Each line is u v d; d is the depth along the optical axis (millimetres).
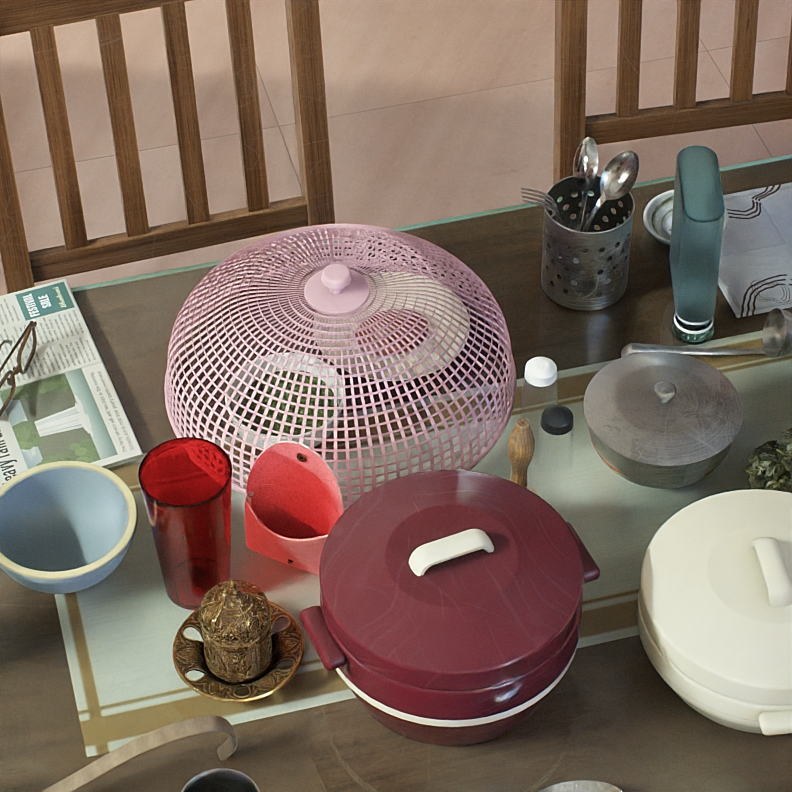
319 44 2694
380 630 1935
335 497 2104
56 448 2291
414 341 2382
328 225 2384
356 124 3883
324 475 2101
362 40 4057
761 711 1965
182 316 2331
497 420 2282
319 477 2108
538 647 1926
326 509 2127
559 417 2217
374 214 3712
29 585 2111
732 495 2097
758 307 2430
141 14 4126
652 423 2196
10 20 2569
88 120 3905
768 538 2022
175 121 2714
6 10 2558
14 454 2287
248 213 2818
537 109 3904
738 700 1965
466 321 2274
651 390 2227
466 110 3906
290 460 2113
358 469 2194
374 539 2000
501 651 1919
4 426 2315
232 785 1906
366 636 1935
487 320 2299
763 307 2430
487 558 1977
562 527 2020
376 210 3719
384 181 3772
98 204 3743
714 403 2216
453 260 2365
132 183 2745
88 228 3699
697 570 2018
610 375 2252
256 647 2047
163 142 3857
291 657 2080
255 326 2238
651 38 4046
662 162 3795
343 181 3774
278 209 2824
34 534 2192
